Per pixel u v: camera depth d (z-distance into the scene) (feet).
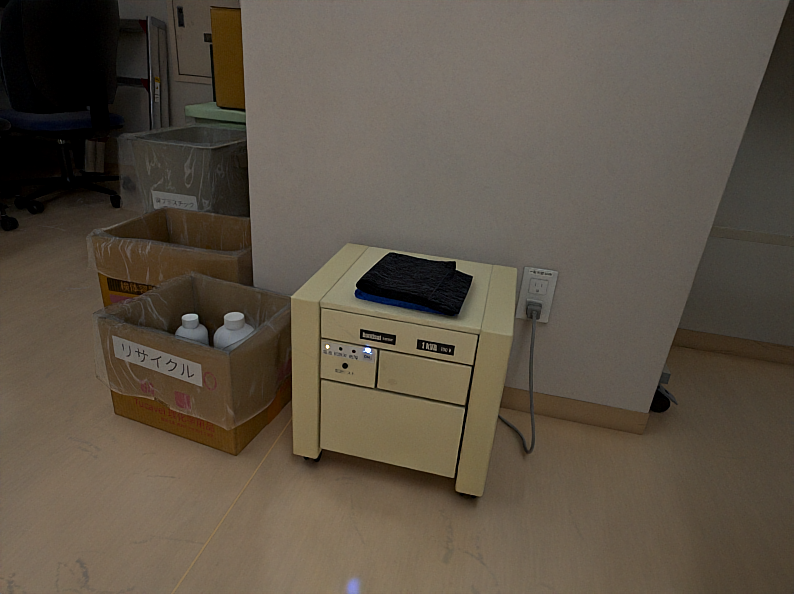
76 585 2.489
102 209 7.915
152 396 3.416
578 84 3.050
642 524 3.086
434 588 2.612
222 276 4.185
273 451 3.418
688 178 3.112
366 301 2.785
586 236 3.385
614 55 2.951
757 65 2.817
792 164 4.363
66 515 2.846
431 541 2.867
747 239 3.958
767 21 2.732
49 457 3.225
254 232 3.943
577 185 3.274
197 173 5.277
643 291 3.441
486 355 2.626
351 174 3.586
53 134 7.169
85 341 4.474
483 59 3.114
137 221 4.789
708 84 2.902
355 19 3.190
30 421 3.509
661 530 3.056
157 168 5.361
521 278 3.600
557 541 2.929
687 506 3.244
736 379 4.698
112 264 4.363
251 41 3.386
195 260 4.179
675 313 3.450
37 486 3.013
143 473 3.162
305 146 3.583
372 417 2.973
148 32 8.334
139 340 3.251
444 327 2.637
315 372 2.920
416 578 2.655
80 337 4.527
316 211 3.756
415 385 2.817
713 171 3.067
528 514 3.092
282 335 3.578
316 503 3.050
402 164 3.477
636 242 3.328
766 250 4.671
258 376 3.390
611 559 2.846
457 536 2.910
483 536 2.923
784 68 4.118
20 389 3.813
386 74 3.275
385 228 3.685
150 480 3.116
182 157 5.237
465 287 2.925
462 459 2.922
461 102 3.238
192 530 2.818
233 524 2.873
